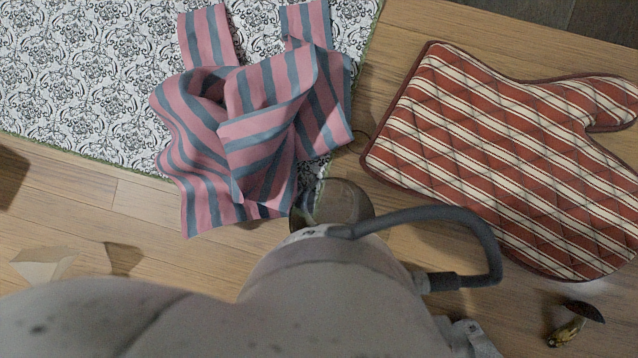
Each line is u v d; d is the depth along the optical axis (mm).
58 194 330
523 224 279
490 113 275
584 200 274
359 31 301
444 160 277
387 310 65
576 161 271
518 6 1142
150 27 312
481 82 272
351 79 304
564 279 291
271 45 306
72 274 335
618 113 269
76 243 333
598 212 276
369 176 310
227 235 322
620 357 307
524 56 294
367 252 95
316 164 311
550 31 291
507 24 293
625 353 306
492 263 121
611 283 303
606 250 277
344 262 85
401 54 300
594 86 266
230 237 322
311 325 56
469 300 312
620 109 268
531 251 279
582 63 291
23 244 336
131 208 326
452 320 314
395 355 52
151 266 329
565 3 1132
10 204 334
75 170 327
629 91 265
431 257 311
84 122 323
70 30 317
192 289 328
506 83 274
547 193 273
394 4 298
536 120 268
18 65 323
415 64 287
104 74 318
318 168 311
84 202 329
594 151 272
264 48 307
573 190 273
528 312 309
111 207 328
